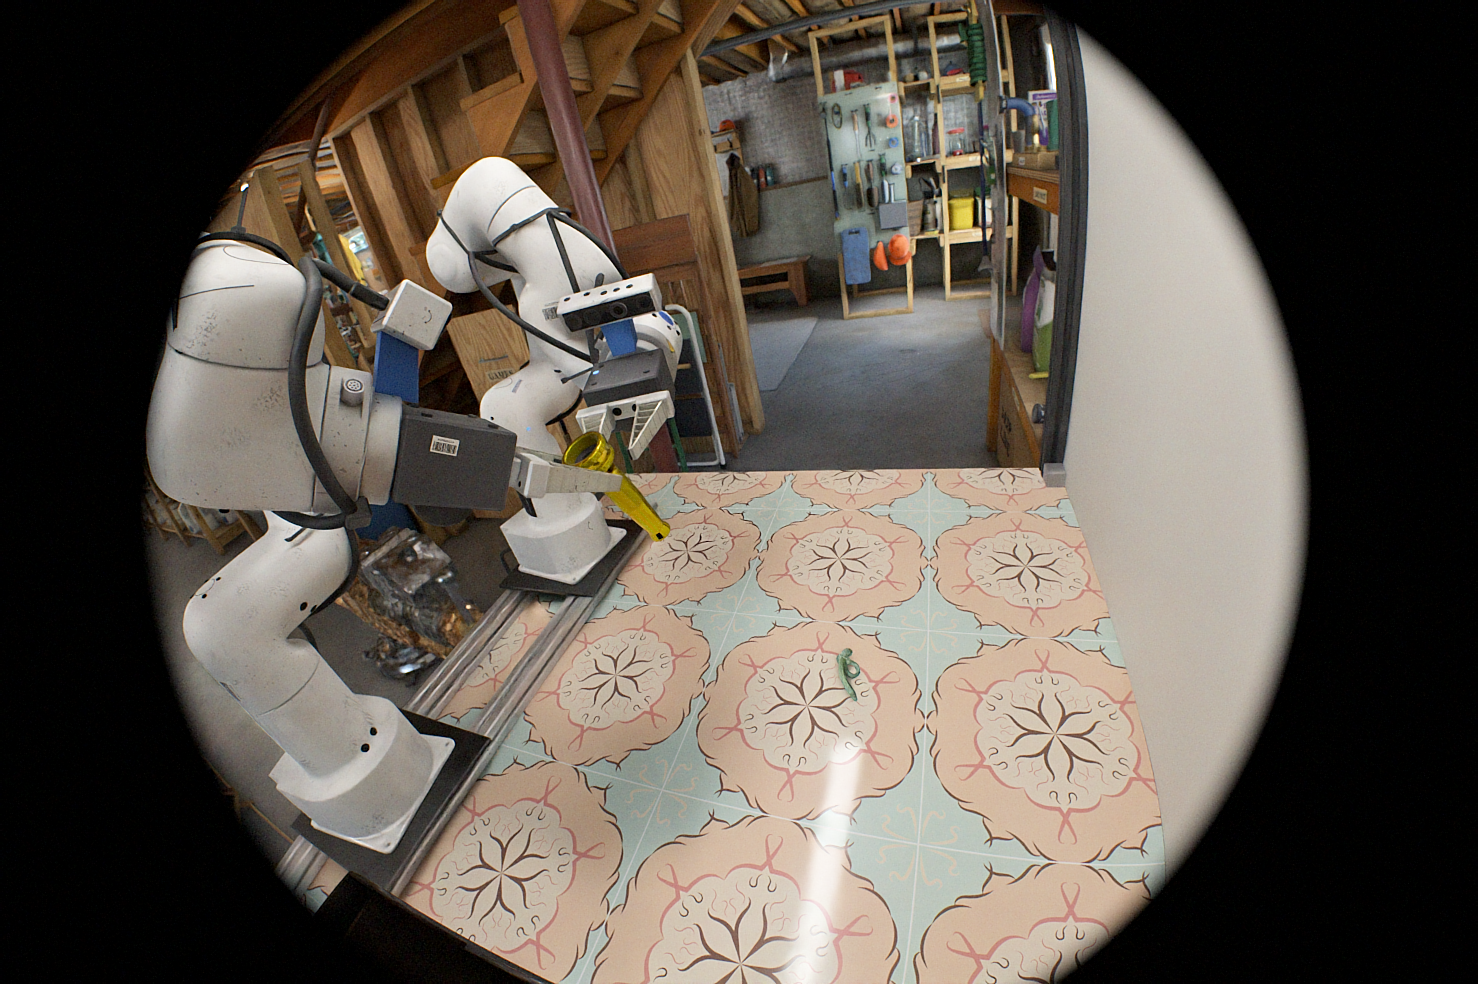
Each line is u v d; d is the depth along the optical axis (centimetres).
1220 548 30.6
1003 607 57.8
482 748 51.7
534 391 66.7
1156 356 40.8
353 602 178.1
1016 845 37.0
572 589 72.0
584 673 63.0
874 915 35.4
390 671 177.9
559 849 44.6
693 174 234.1
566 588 72.5
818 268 539.2
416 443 24.9
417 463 25.1
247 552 38.2
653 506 88.5
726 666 59.4
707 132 219.0
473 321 199.3
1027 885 34.2
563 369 54.4
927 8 320.9
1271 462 24.3
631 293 42.8
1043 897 33.1
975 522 71.6
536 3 118.5
